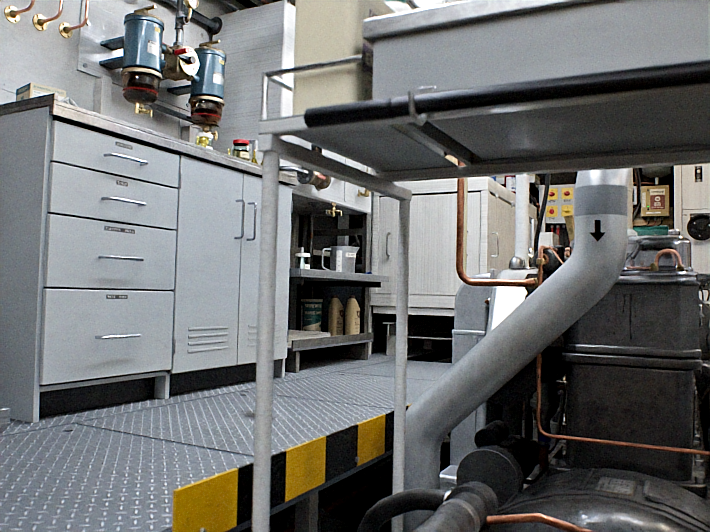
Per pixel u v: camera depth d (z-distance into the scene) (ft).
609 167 3.612
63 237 5.620
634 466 4.870
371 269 12.407
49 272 5.492
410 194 4.568
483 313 6.182
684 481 4.712
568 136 3.280
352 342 10.895
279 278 8.642
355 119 2.679
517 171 3.847
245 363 7.976
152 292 6.577
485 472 5.194
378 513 4.194
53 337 5.525
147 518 3.256
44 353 5.444
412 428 4.873
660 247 4.983
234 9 10.391
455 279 11.608
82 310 5.800
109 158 6.077
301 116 2.974
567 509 3.940
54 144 5.535
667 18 2.253
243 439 5.090
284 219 8.751
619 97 2.349
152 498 3.575
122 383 6.498
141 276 6.443
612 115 2.877
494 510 3.834
